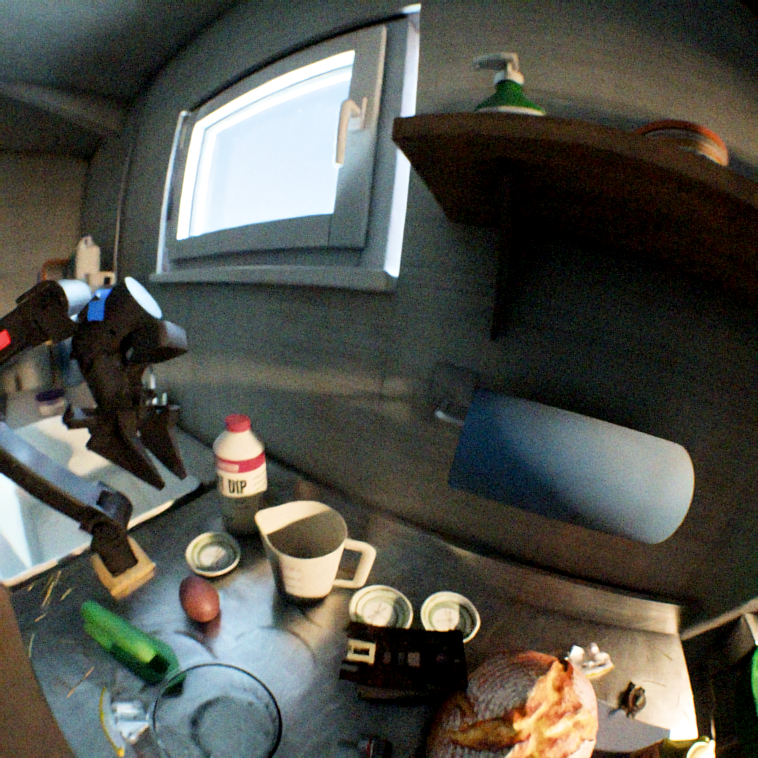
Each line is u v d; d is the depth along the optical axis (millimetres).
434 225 354
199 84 520
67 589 266
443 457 426
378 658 232
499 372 358
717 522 185
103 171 1025
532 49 185
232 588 378
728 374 171
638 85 126
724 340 169
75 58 349
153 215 734
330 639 320
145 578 347
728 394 174
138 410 251
